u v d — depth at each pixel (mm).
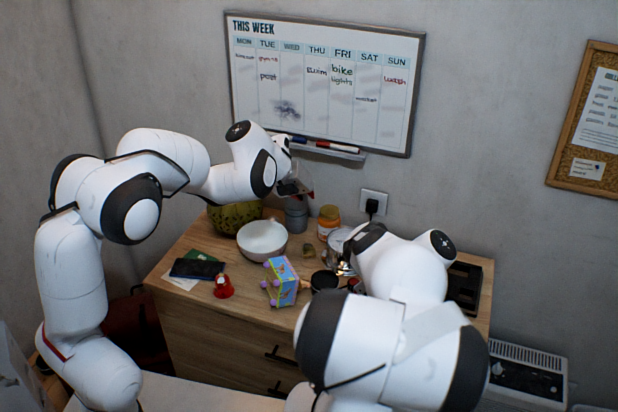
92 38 1517
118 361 817
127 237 724
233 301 1303
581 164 1200
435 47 1181
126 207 706
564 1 1015
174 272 1370
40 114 1461
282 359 1276
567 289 1444
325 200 1571
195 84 1486
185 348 1502
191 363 1545
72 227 723
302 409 752
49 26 1409
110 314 1761
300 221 1506
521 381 1469
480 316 1269
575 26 1036
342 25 1217
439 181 1391
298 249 1477
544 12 1045
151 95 1569
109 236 722
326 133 1415
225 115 1515
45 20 1388
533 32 1078
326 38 1251
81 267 727
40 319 1632
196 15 1349
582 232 1320
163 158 805
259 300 1308
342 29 1223
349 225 1596
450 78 1212
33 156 1470
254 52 1343
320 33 1249
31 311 1583
